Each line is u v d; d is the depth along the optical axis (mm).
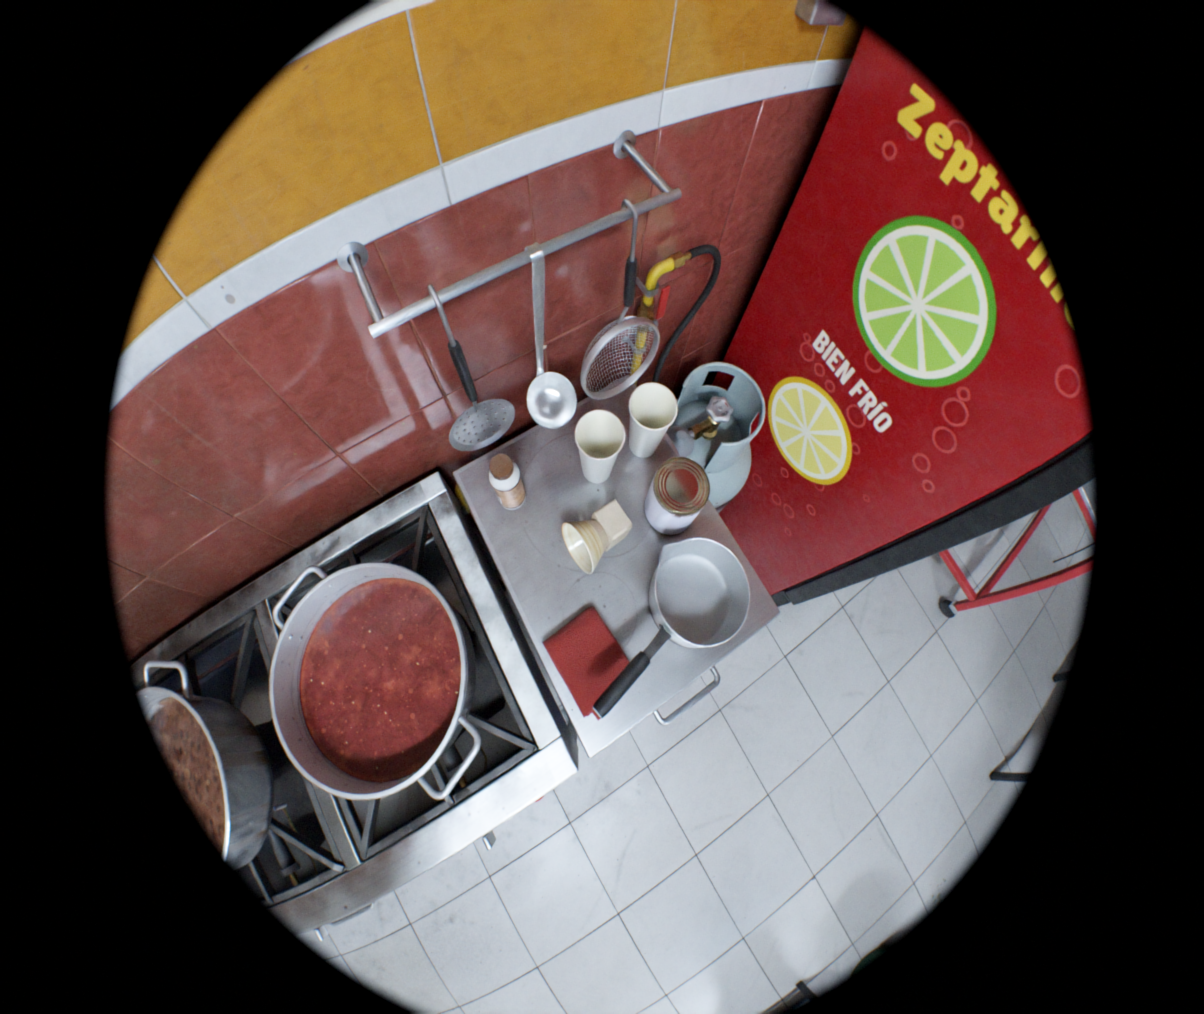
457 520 805
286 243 410
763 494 1314
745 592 737
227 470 587
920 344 673
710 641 780
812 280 817
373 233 461
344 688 657
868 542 991
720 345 1251
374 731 640
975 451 660
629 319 662
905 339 695
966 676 1649
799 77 593
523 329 737
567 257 662
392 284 530
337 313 512
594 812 1456
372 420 698
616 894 1372
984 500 687
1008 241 474
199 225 336
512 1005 1228
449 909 1327
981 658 1674
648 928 1339
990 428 619
